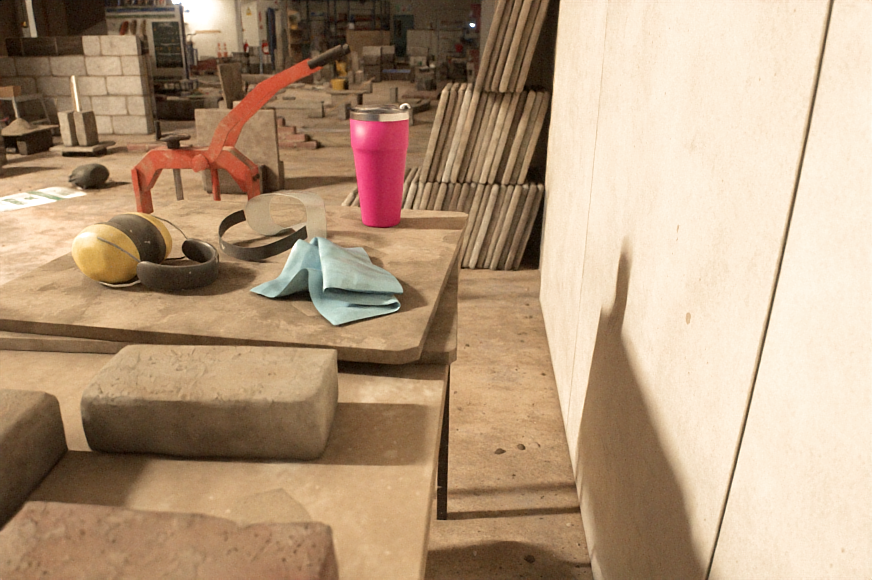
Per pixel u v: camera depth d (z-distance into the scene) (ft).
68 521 1.317
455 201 10.320
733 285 2.274
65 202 14.676
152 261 2.960
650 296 3.386
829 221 1.641
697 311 2.644
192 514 1.350
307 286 2.713
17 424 1.656
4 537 1.265
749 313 2.127
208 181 15.408
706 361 2.515
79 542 1.262
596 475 4.635
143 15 34.041
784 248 1.920
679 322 2.878
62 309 2.577
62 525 1.305
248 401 1.798
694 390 2.640
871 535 1.395
